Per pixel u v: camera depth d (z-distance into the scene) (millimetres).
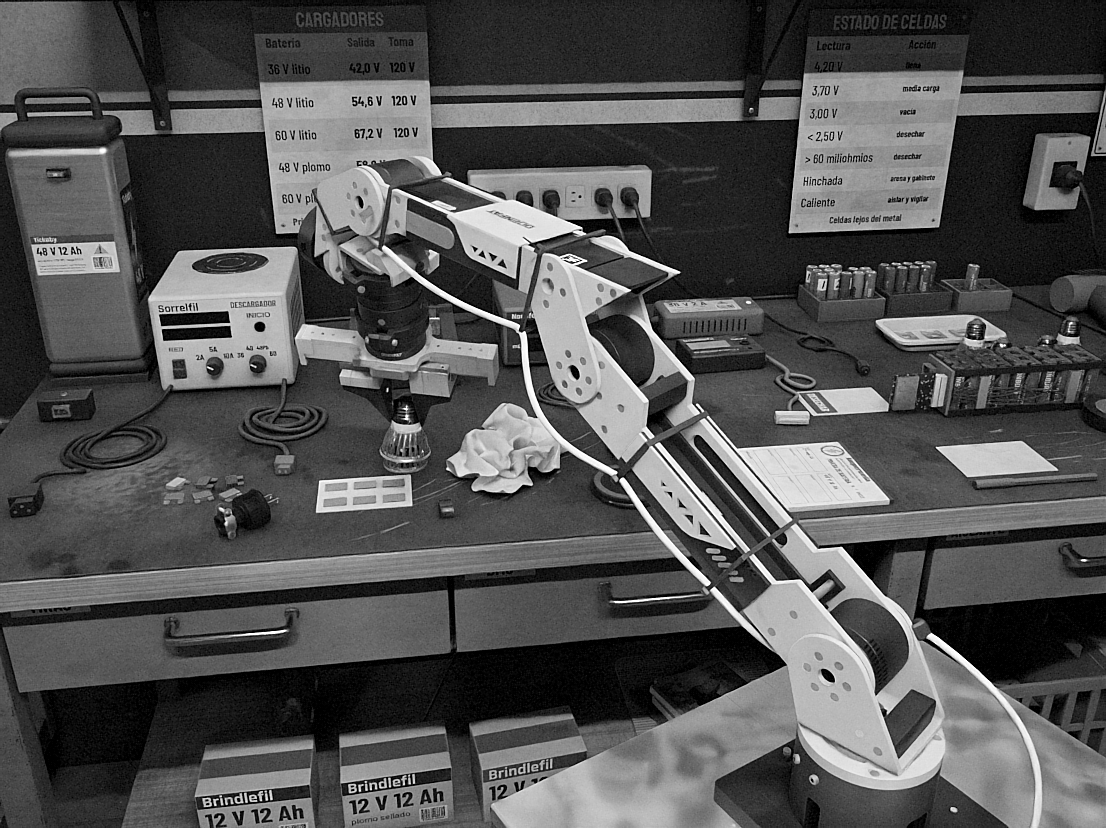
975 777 765
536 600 1122
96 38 1449
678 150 1635
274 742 1569
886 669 657
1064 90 1690
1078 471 1177
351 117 1520
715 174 1660
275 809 1502
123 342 1381
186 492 1130
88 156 1280
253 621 1080
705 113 1618
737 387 1395
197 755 1690
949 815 712
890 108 1635
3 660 1059
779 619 680
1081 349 1339
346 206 855
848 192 1682
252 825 1507
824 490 1125
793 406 1339
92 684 1082
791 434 1264
